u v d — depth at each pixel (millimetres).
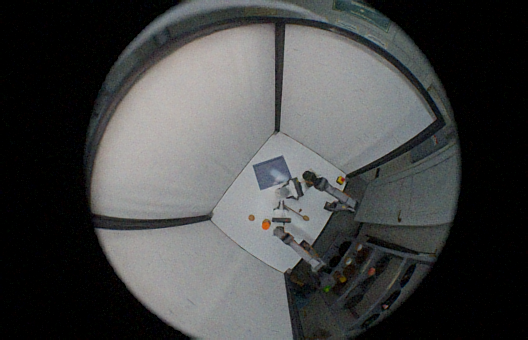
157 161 271
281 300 349
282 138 1165
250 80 450
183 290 136
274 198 967
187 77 207
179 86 206
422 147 537
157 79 122
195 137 403
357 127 545
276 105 816
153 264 130
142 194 230
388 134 392
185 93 243
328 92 496
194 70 207
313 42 273
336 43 219
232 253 653
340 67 322
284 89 670
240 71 364
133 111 106
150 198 276
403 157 1048
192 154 435
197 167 506
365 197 1574
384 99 281
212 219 900
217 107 407
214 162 620
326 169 1045
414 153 715
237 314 154
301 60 408
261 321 146
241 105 530
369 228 1188
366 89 324
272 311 236
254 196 975
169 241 320
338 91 449
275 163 1073
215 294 220
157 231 298
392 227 746
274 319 174
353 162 819
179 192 450
